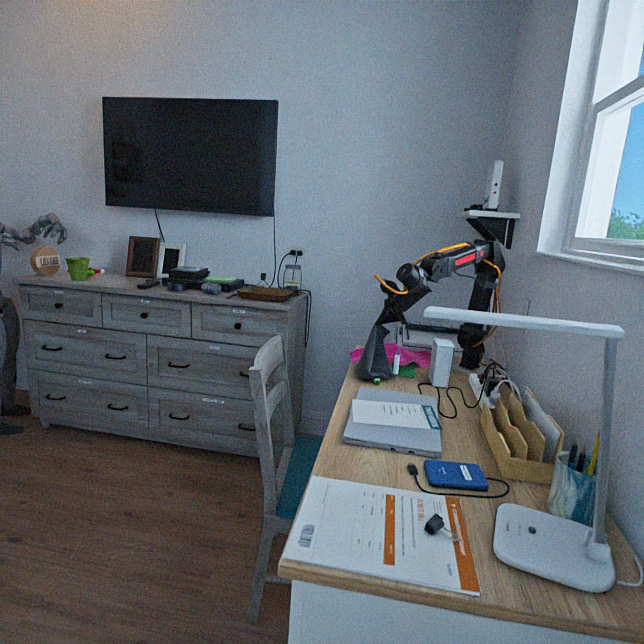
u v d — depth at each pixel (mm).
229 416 2124
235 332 2022
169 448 2284
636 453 742
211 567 1528
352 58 2095
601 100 1212
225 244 2410
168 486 1966
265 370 1319
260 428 1174
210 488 1975
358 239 2278
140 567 1503
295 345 2161
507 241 1723
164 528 1701
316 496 769
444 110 2075
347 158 2200
